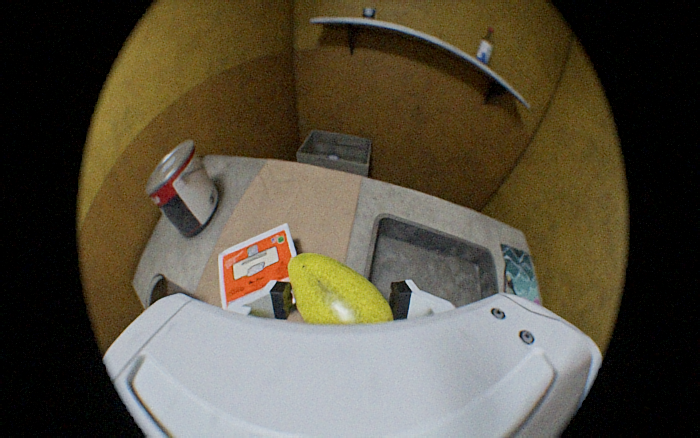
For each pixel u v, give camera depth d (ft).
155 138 0.625
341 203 1.171
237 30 0.996
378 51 2.322
